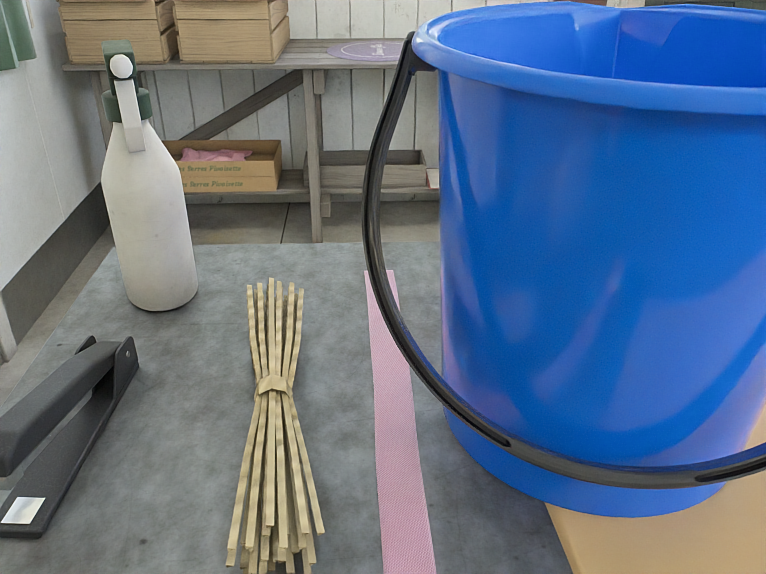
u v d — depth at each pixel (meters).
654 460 0.381
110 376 0.509
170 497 0.424
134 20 2.237
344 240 2.775
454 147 0.363
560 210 0.316
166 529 0.403
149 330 0.590
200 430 0.478
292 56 2.423
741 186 0.286
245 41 2.279
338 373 0.536
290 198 3.112
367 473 0.442
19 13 2.051
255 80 2.840
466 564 0.382
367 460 0.453
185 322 0.601
